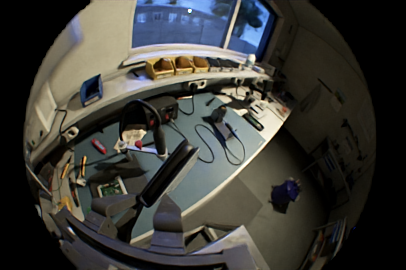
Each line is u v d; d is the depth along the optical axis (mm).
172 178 107
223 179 525
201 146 617
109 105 403
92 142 459
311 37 696
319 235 653
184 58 542
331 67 722
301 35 879
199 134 665
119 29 258
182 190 460
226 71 710
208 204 1238
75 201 249
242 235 410
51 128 172
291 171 1764
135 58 462
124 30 283
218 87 1111
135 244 743
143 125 601
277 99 1327
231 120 802
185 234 872
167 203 89
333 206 1030
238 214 1199
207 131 691
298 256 612
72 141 426
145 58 496
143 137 580
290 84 1867
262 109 969
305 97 1685
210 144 637
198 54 691
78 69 245
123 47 367
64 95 251
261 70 1046
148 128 604
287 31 860
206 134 675
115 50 347
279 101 1315
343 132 997
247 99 955
